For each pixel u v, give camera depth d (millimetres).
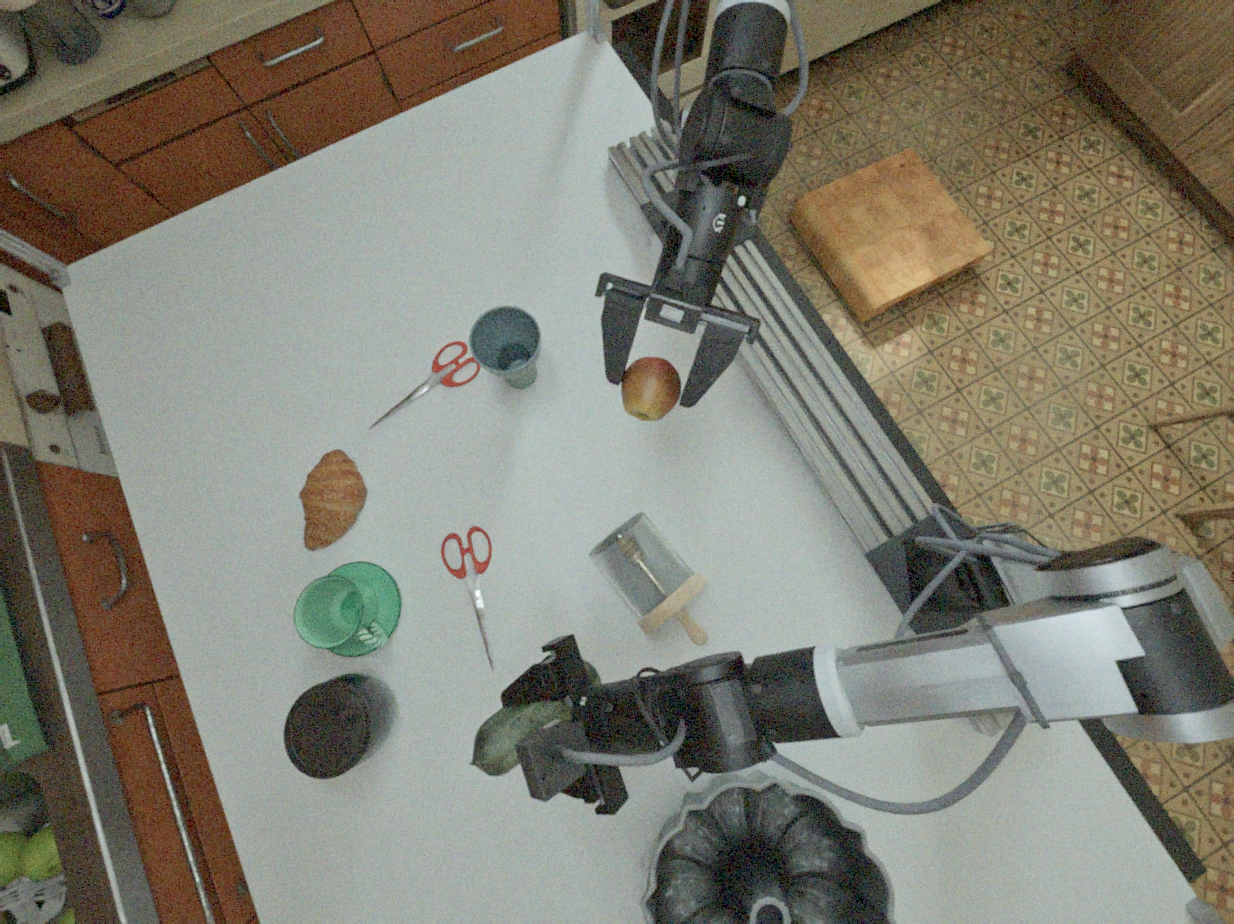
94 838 659
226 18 975
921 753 655
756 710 358
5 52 908
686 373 781
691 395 502
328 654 704
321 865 646
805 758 658
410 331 811
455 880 638
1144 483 1590
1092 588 284
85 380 1014
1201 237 1775
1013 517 1579
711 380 492
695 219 427
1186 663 264
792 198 1857
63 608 756
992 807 639
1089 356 1689
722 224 427
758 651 689
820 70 1983
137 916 653
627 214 847
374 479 758
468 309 816
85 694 726
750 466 746
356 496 719
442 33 1194
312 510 704
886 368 1700
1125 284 1743
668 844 624
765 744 372
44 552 770
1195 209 1801
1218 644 304
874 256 1676
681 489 741
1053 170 1853
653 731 402
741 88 395
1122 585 276
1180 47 1624
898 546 679
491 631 704
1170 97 1703
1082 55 1854
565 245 837
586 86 909
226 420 786
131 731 788
